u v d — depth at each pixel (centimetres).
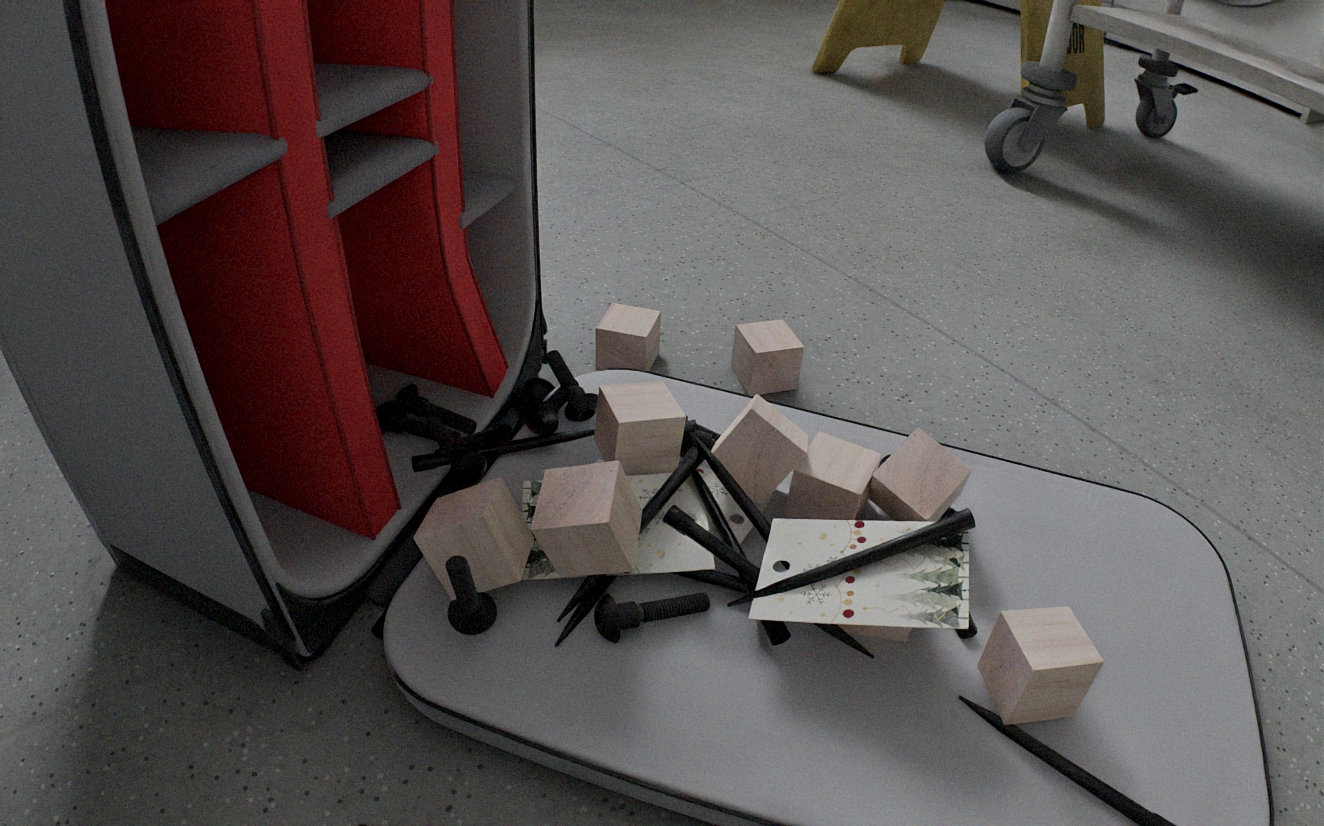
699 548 30.6
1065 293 57.5
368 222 32.2
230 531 23.5
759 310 51.8
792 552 28.8
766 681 27.0
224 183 19.4
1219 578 31.5
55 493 34.3
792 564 28.4
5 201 17.4
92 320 19.0
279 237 23.0
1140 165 89.7
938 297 55.1
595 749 24.7
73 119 14.7
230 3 18.3
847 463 32.3
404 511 33.4
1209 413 45.7
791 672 27.4
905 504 31.1
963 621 24.5
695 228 61.6
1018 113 74.9
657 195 66.7
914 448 31.8
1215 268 65.3
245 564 24.5
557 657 27.4
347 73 26.0
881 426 42.7
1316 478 40.8
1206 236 72.0
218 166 19.2
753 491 32.5
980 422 43.5
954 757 24.6
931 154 82.0
